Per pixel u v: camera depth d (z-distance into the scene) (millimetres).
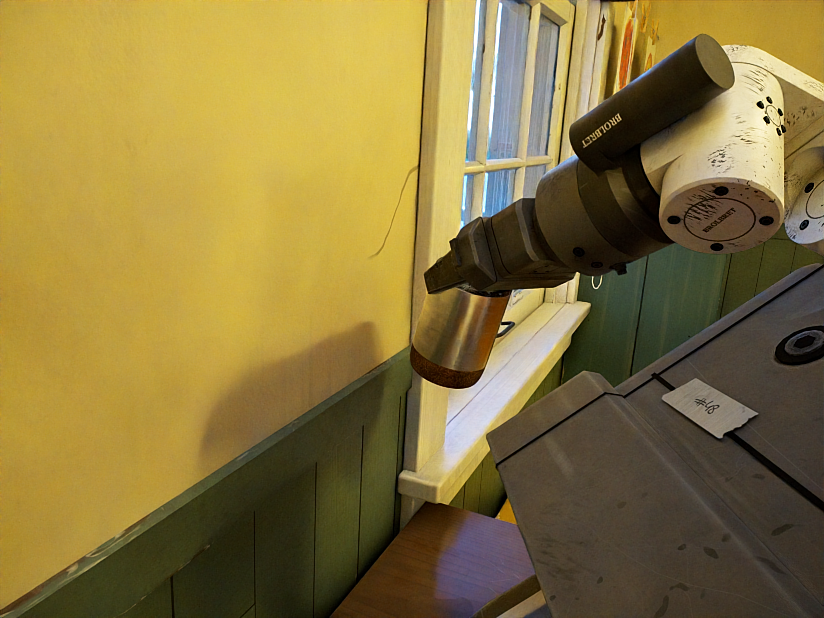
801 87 410
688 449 92
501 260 518
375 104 609
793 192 454
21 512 338
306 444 576
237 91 437
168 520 430
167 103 384
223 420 477
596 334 1663
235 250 460
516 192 1316
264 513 545
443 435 872
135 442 402
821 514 71
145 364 400
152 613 440
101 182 351
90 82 336
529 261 499
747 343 105
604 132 415
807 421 83
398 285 717
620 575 77
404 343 757
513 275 525
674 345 1592
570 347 1697
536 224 501
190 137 405
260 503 525
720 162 366
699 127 389
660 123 396
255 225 476
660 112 389
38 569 353
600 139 419
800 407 86
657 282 1577
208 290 441
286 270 520
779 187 366
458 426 932
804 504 73
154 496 425
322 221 557
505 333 1241
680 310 1570
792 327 101
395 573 705
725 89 369
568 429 110
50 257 331
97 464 378
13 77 300
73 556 373
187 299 424
